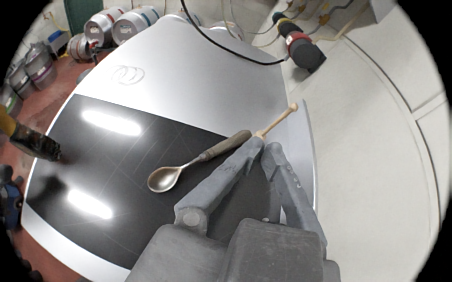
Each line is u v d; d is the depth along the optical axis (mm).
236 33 854
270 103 305
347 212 122
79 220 108
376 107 105
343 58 161
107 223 125
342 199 136
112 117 174
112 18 644
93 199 127
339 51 169
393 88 76
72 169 125
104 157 152
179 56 273
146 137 184
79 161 134
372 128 112
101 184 139
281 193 117
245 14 918
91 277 81
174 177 173
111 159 155
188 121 218
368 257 67
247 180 212
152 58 246
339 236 118
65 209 102
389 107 85
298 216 83
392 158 79
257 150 143
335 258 106
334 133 179
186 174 186
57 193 102
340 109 172
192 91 243
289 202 99
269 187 221
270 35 646
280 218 208
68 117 141
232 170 113
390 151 83
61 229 87
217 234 168
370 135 114
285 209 103
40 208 76
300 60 231
